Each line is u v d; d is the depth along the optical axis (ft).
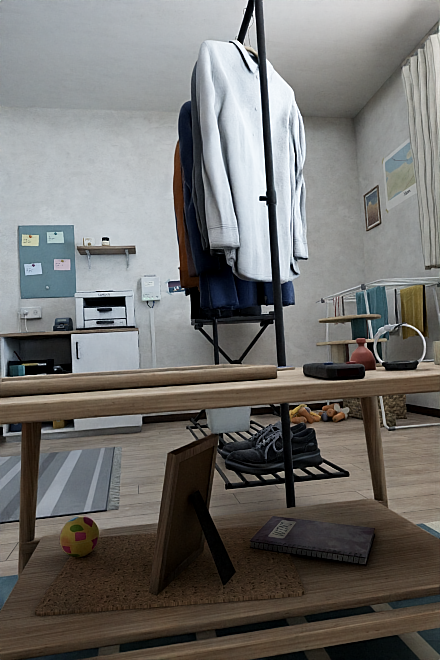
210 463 2.514
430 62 8.974
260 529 2.742
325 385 1.789
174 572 2.262
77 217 12.252
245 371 2.139
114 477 6.627
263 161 4.975
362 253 13.514
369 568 2.301
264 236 4.811
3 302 11.806
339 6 9.273
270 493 5.475
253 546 2.573
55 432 10.464
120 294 10.908
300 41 10.252
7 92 11.529
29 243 11.966
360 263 13.483
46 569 2.497
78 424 10.406
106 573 2.379
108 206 12.405
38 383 1.958
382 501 3.443
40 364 10.510
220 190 4.292
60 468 7.352
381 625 1.936
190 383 2.086
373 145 12.719
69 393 1.961
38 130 12.240
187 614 1.980
